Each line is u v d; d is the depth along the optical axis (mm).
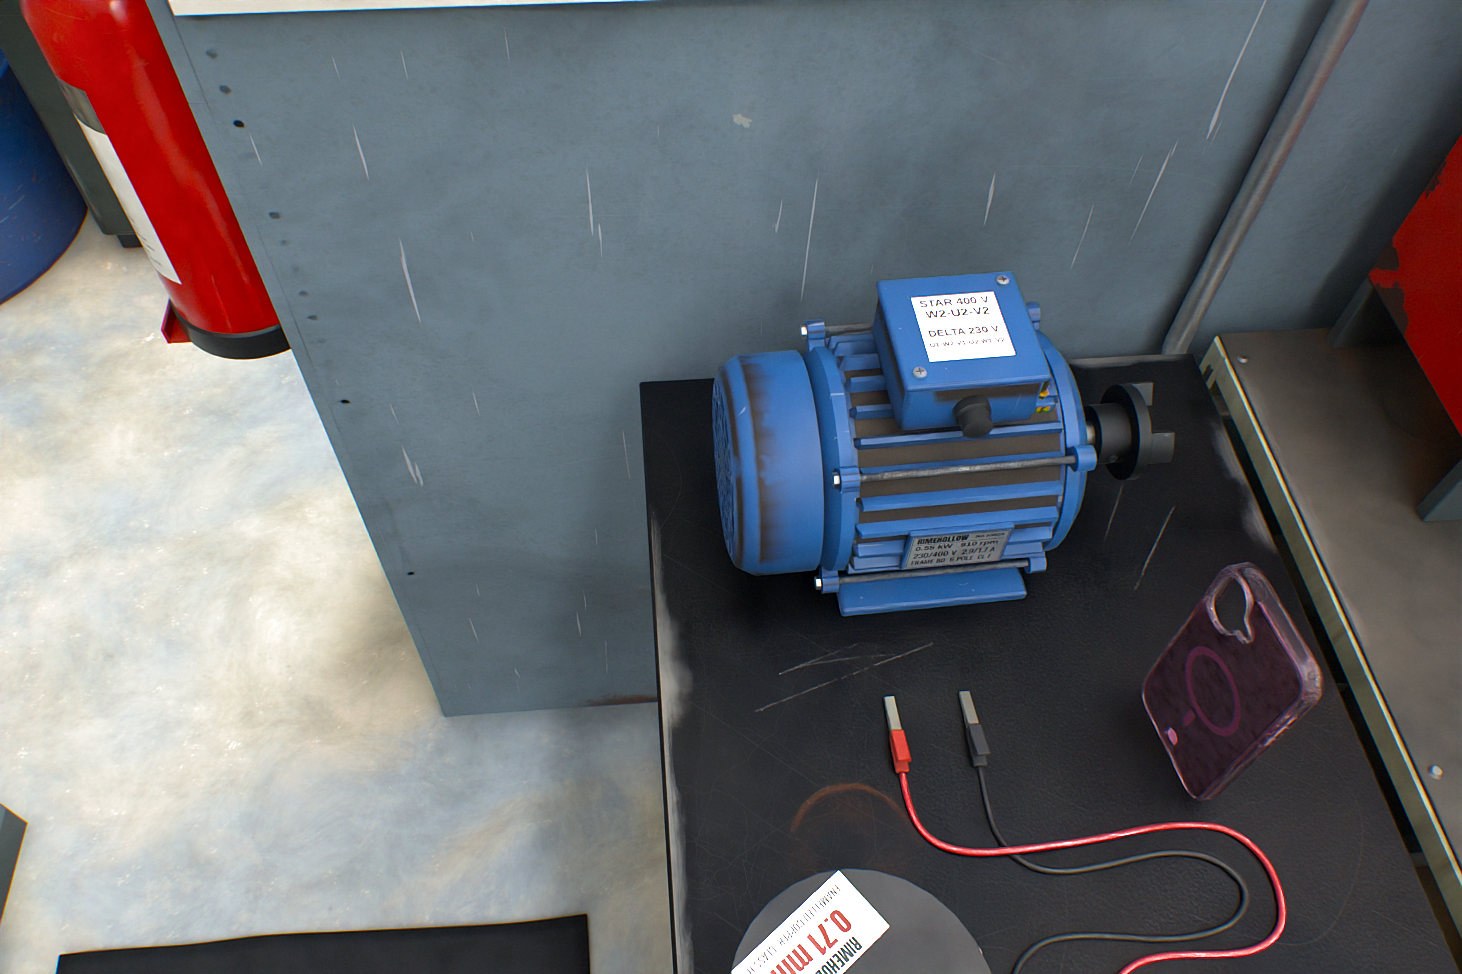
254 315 1050
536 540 1157
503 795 1416
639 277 874
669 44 715
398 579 1194
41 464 1694
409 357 923
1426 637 774
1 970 1289
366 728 1464
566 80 729
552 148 770
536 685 1424
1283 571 802
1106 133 798
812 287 899
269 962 1293
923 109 770
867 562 728
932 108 770
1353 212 880
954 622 774
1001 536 707
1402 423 881
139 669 1506
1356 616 781
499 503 1099
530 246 839
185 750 1442
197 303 1033
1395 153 835
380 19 683
